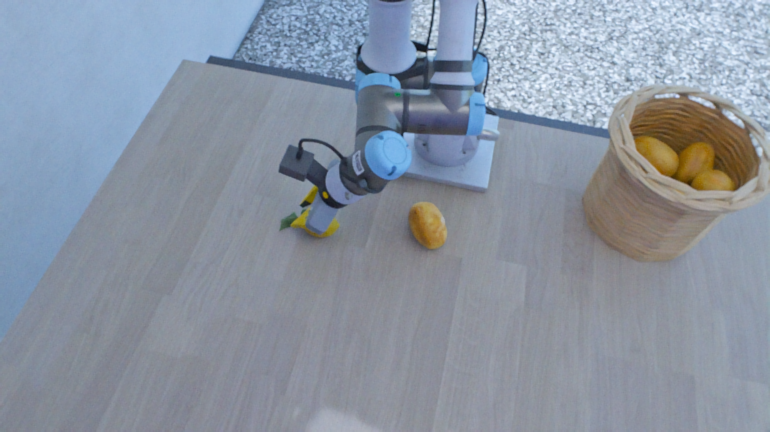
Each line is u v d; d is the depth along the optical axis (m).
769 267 0.945
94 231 0.956
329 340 0.857
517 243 0.961
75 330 0.856
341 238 0.959
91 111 1.559
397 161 0.715
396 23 0.794
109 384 0.811
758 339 0.872
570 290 0.913
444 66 0.746
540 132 1.105
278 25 2.543
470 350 0.853
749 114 2.294
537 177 1.042
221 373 0.825
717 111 0.887
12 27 1.230
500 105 2.289
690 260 0.949
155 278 0.909
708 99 0.876
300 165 0.799
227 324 0.867
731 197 0.767
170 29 1.877
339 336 0.861
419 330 0.869
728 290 0.919
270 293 0.898
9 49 1.235
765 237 0.978
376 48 0.843
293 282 0.910
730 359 0.852
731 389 0.826
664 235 0.867
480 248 0.954
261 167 1.041
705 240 0.972
